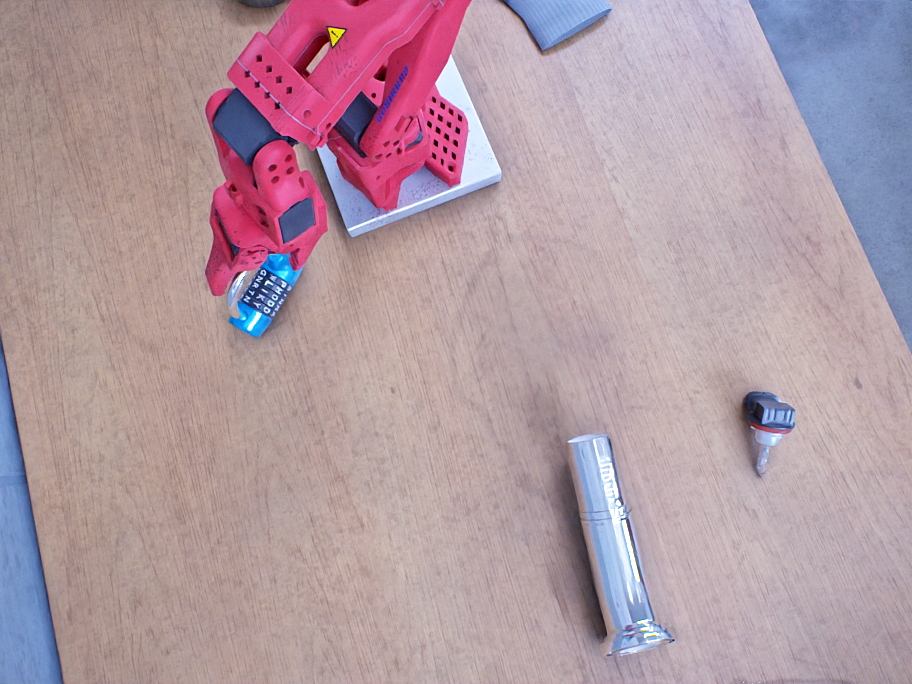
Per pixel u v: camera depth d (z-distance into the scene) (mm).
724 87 537
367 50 314
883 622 457
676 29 549
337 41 315
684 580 469
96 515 498
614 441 489
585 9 544
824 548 468
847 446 480
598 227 520
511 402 498
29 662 467
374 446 497
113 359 520
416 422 499
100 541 494
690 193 522
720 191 521
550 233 521
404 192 515
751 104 533
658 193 523
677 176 525
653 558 473
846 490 475
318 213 413
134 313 526
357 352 511
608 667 461
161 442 506
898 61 1453
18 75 572
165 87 562
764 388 491
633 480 483
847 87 1448
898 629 456
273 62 318
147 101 561
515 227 524
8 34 580
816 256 508
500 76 549
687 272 510
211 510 494
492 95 546
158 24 574
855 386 488
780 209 516
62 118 562
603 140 534
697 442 486
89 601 486
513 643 467
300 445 500
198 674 473
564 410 495
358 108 388
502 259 519
